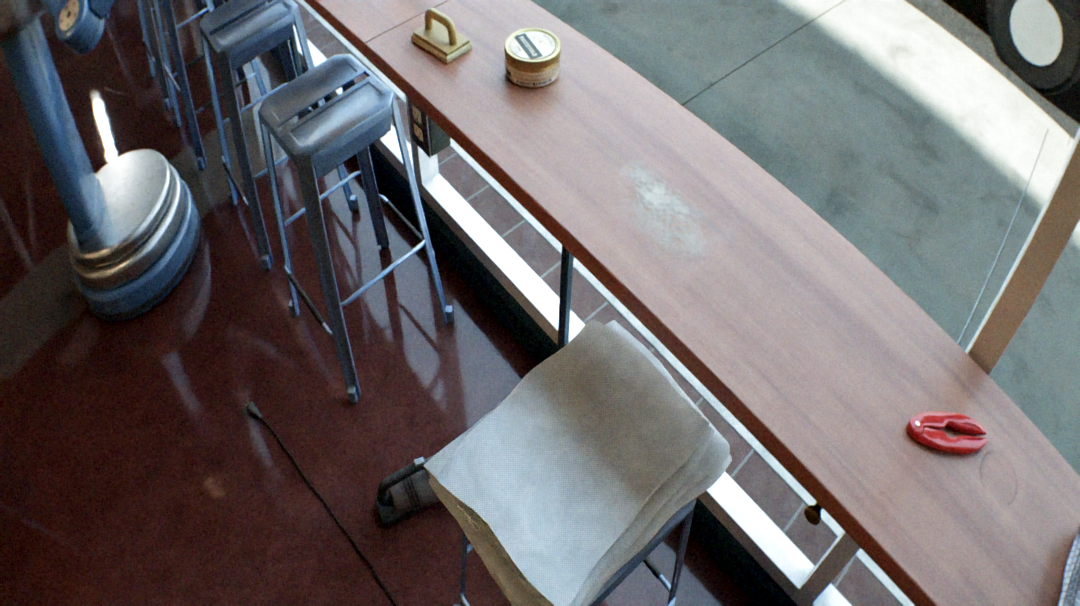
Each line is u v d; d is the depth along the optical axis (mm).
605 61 1197
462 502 950
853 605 1554
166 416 1977
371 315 2235
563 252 1542
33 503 1735
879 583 1584
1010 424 777
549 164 1031
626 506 950
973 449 745
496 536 919
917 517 708
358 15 1294
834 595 1515
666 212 979
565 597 871
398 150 2398
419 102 1148
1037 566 654
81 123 2926
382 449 1959
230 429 1968
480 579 1750
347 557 1764
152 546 1719
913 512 712
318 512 1834
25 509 1716
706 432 1045
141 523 1756
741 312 879
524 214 2303
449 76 1161
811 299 895
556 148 1053
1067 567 636
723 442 1065
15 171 2733
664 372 1142
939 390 811
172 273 2240
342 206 2524
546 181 1009
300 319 2218
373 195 2202
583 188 1003
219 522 1789
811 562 1630
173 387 2042
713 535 1732
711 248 942
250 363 2111
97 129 2882
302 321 2214
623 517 940
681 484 1003
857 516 713
